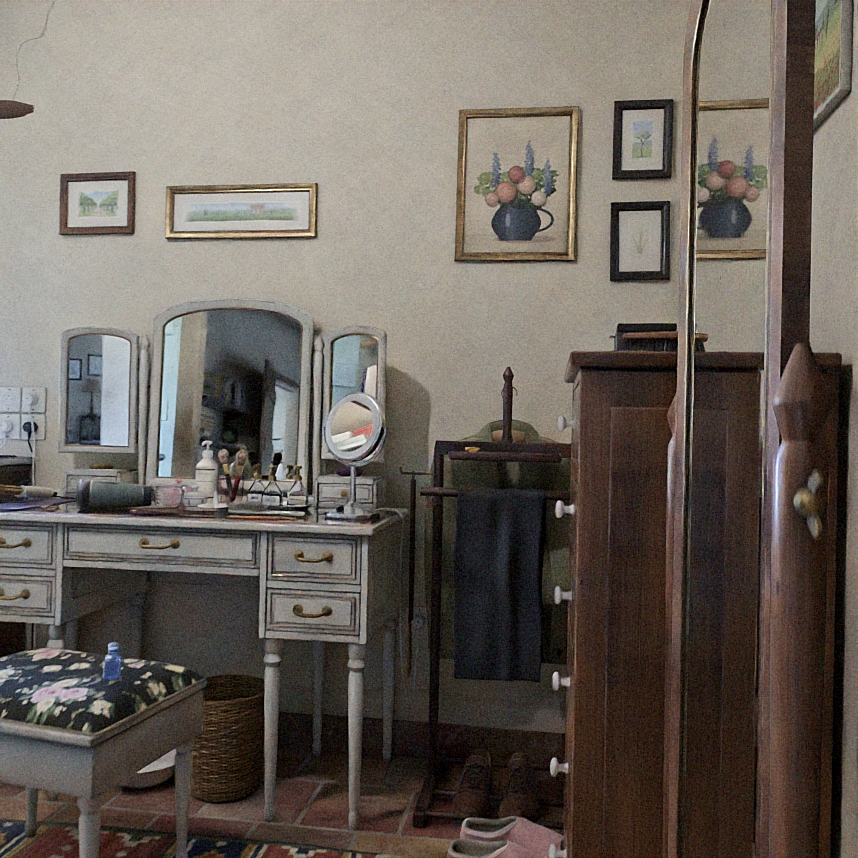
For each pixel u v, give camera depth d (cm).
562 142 241.4
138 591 250.7
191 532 205.9
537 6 243.3
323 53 253.0
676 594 113.0
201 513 208.9
